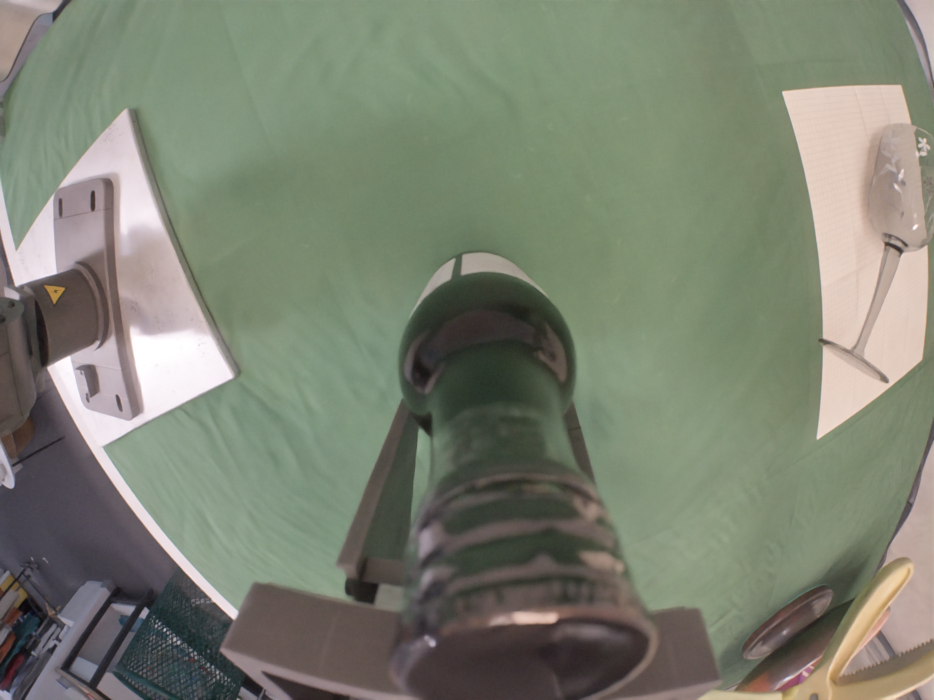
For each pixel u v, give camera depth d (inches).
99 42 5.73
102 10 5.26
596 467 10.23
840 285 8.18
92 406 9.11
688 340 8.93
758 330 8.78
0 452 31.54
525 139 7.45
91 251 7.40
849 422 9.90
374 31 6.56
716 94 6.75
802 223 7.68
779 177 7.32
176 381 9.11
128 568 64.82
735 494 10.77
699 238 8.04
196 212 7.92
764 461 10.32
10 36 3.88
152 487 11.10
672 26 6.20
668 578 12.21
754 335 8.84
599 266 8.37
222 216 7.98
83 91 6.28
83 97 6.36
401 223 8.12
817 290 8.30
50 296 6.03
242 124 7.22
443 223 8.11
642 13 6.16
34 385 5.53
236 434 10.07
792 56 5.98
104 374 8.68
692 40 6.28
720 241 8.03
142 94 6.65
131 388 9.09
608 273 8.42
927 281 7.78
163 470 10.76
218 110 7.05
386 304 8.74
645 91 6.90
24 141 6.48
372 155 7.60
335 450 10.13
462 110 7.25
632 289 8.53
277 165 7.62
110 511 57.34
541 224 8.08
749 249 8.05
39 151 6.74
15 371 4.56
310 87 7.00
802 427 9.90
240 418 9.87
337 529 11.20
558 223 8.06
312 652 2.18
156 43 6.13
